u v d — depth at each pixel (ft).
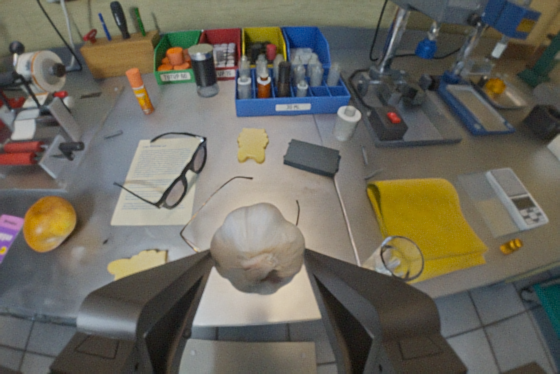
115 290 0.213
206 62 1.524
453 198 1.056
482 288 3.020
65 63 2.197
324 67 1.766
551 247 0.899
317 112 1.590
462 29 2.182
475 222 1.035
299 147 1.339
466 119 1.516
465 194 1.149
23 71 1.256
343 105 1.553
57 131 1.270
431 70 2.067
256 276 0.318
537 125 1.442
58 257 0.941
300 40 2.198
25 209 1.101
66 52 2.109
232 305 0.847
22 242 0.975
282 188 1.210
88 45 1.817
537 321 2.555
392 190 1.060
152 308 0.208
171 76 1.834
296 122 1.550
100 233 1.034
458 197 1.068
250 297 0.867
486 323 2.680
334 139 1.442
